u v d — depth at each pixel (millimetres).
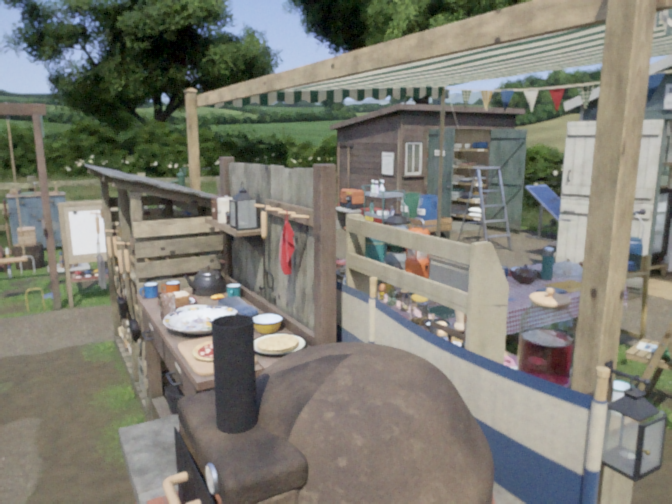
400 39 2027
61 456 2967
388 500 1040
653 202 5897
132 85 21114
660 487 2699
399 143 9388
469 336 1730
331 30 20893
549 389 1402
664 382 3867
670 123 7524
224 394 1118
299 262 2347
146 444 1663
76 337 4777
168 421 1800
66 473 2815
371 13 18556
